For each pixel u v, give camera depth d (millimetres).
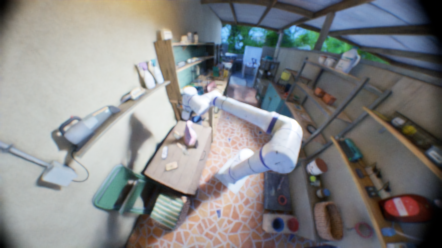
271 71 2914
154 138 1135
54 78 181
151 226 808
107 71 448
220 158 1593
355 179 276
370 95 317
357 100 427
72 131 263
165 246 669
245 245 703
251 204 1061
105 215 466
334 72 466
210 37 2109
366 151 326
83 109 357
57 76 192
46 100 168
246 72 5281
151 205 1001
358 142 399
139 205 896
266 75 2653
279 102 1482
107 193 495
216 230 846
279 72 2259
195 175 1000
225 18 2292
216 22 2188
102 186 480
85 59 294
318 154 818
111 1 258
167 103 1267
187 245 707
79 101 326
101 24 286
